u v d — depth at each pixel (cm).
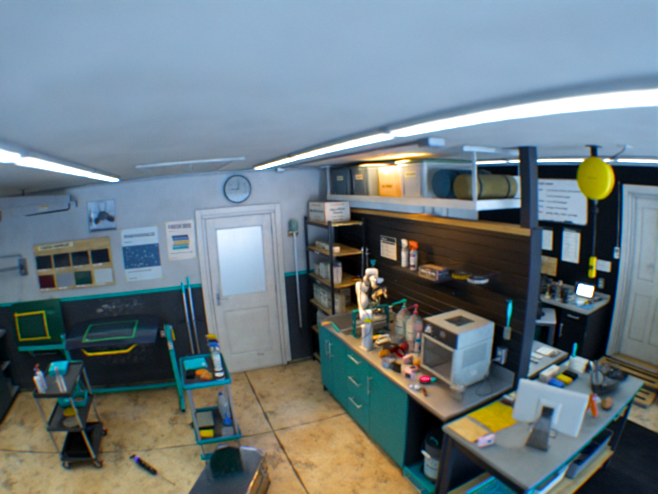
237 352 463.4
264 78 70.3
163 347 423.1
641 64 42.7
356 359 324.1
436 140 184.7
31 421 289.5
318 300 471.0
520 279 225.9
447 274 291.8
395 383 262.2
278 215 459.9
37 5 23.6
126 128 101.6
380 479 262.7
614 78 54.4
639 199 327.1
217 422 304.0
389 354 296.2
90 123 84.6
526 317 221.9
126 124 95.8
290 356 487.9
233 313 455.9
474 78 71.0
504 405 211.7
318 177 475.3
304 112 110.5
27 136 79.4
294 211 468.7
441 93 86.9
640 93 51.1
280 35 48.2
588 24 34.9
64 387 236.5
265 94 84.0
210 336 312.4
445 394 234.8
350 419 356.2
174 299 423.5
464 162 294.9
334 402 390.8
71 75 47.0
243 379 446.6
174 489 242.3
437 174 266.6
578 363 244.4
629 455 207.6
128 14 33.2
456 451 220.5
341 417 360.7
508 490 200.8
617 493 172.5
